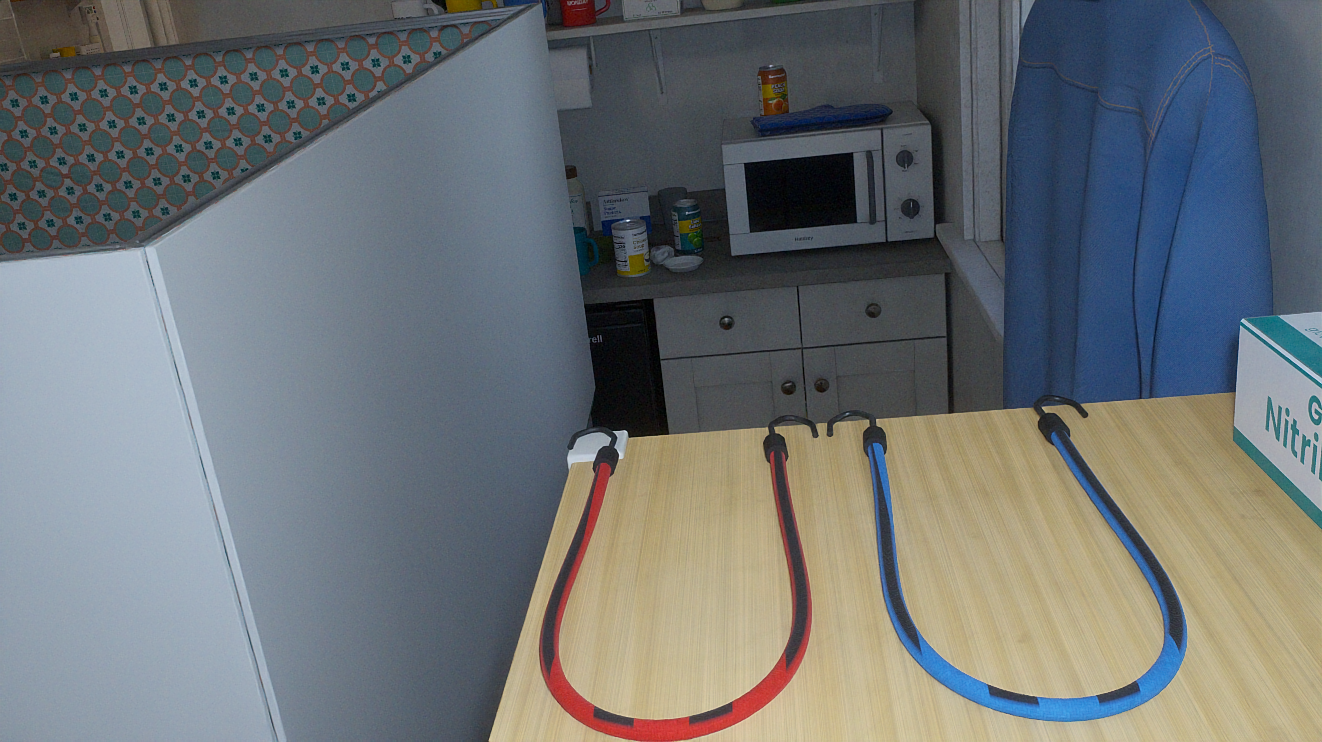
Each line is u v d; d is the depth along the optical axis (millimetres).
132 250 674
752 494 618
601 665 493
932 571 531
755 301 2651
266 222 844
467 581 1320
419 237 1250
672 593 538
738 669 480
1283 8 873
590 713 452
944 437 655
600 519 611
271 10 2956
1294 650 452
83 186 2457
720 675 477
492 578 1442
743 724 447
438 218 1338
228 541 745
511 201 1790
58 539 742
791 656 471
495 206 1666
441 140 1385
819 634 496
